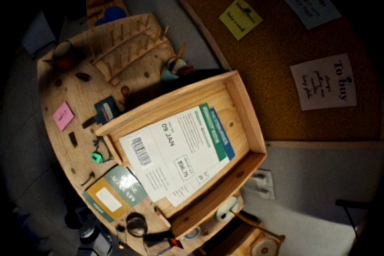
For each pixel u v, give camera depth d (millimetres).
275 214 453
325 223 195
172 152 251
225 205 537
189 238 461
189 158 267
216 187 301
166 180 243
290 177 318
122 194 351
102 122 330
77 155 299
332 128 152
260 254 421
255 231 531
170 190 246
